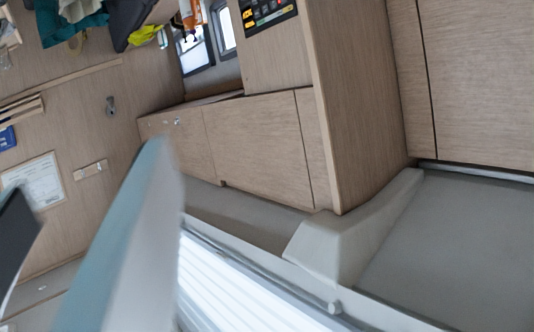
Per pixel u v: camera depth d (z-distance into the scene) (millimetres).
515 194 642
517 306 480
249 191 1303
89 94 2488
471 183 740
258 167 1106
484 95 655
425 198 789
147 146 72
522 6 522
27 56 2233
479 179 743
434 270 628
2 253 69
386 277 680
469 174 783
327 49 735
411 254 688
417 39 755
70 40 2368
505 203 642
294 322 788
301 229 834
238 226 1152
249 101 1035
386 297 643
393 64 831
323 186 842
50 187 2425
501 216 625
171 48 2735
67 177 2482
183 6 1515
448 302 562
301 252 809
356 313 657
